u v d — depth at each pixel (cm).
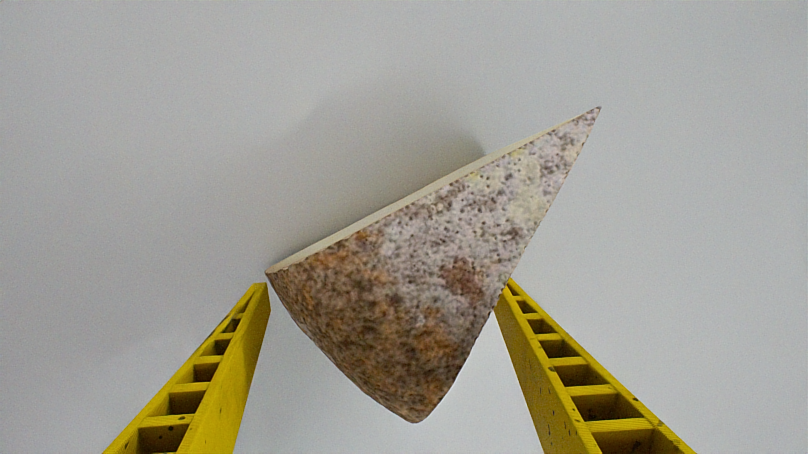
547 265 24.9
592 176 25.6
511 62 24.9
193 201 21.4
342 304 13.2
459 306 13.6
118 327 20.6
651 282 26.1
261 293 14.9
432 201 13.6
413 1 23.9
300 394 22.1
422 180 23.7
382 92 23.4
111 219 20.7
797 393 27.8
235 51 22.0
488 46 24.6
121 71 21.0
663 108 26.7
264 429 21.7
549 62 25.3
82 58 20.7
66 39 20.6
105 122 20.8
